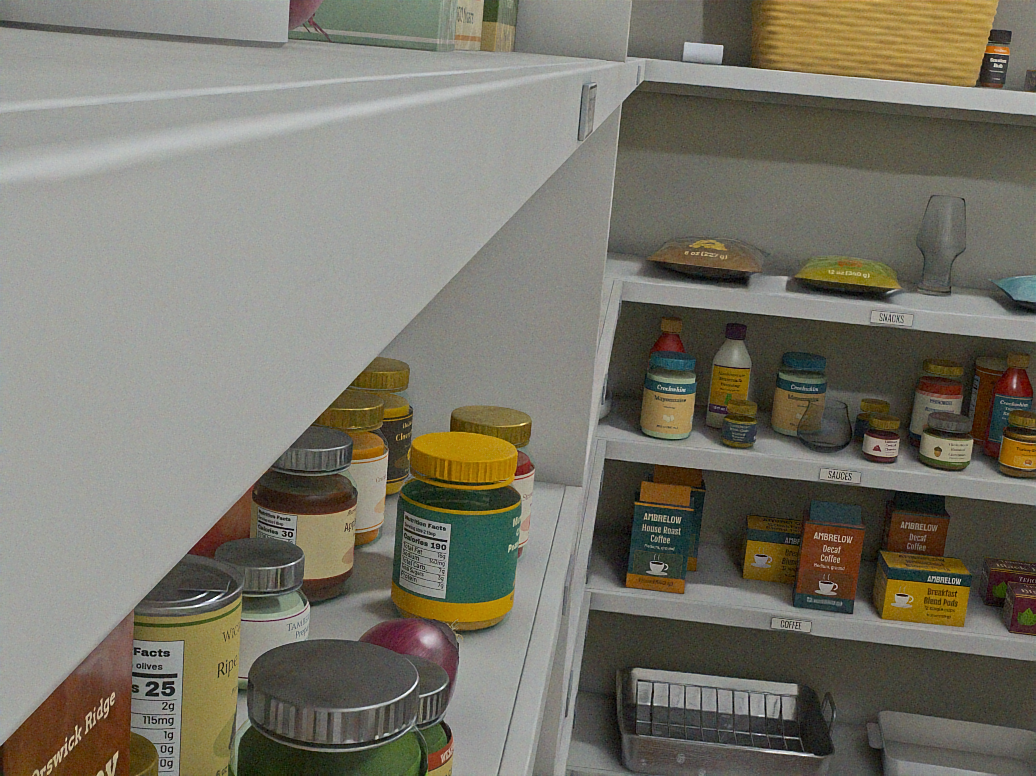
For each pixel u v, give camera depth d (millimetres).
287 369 149
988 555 3012
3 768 408
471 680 925
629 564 2753
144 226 102
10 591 86
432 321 1335
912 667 3080
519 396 1343
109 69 193
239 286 128
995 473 2669
